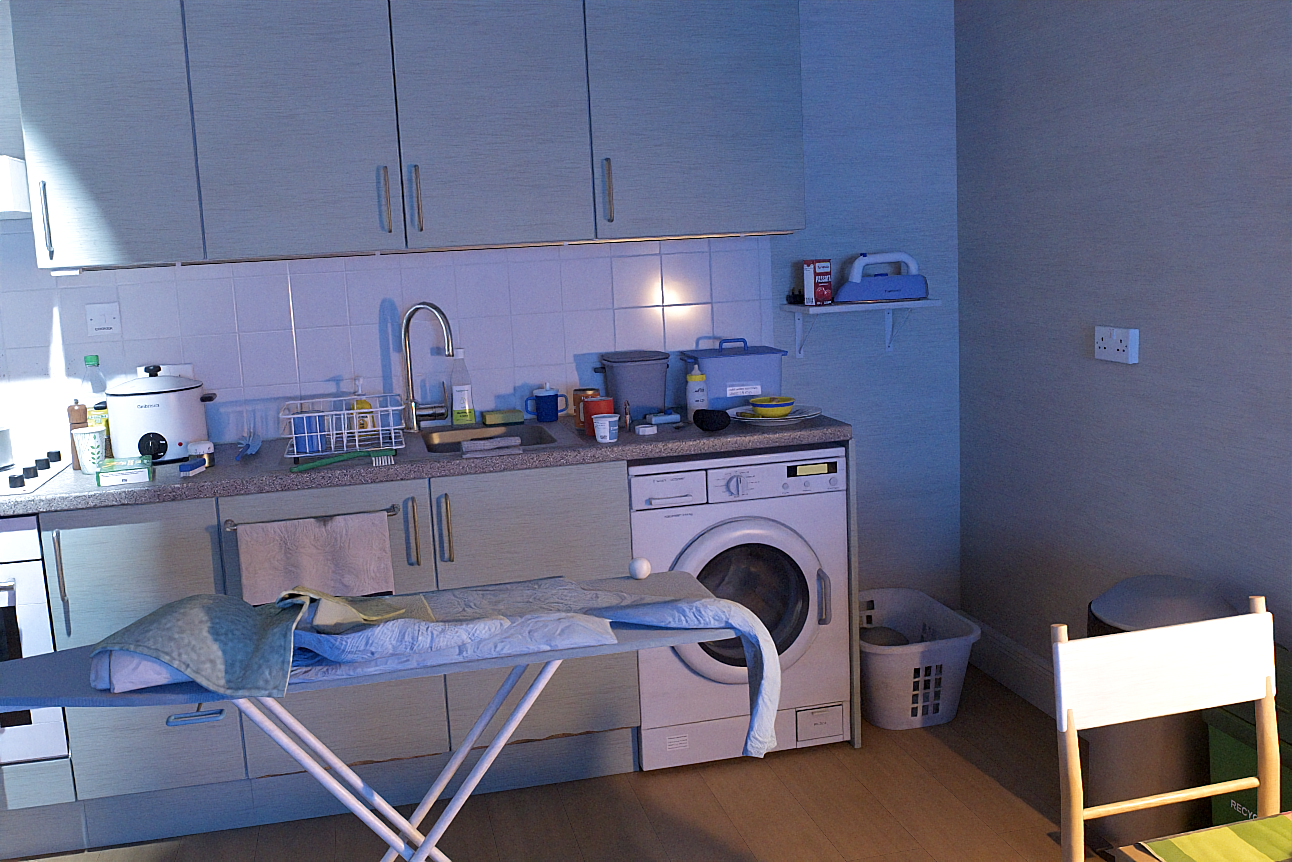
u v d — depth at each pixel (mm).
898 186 3686
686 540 3091
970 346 3733
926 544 3878
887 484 3816
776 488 3123
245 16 2897
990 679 3713
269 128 2946
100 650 1604
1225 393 2620
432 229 3071
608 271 3508
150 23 2849
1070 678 1679
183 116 2896
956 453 3858
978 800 2929
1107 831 2598
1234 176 2534
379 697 2943
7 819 2838
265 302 3299
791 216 3287
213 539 2799
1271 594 2527
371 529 2812
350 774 1845
